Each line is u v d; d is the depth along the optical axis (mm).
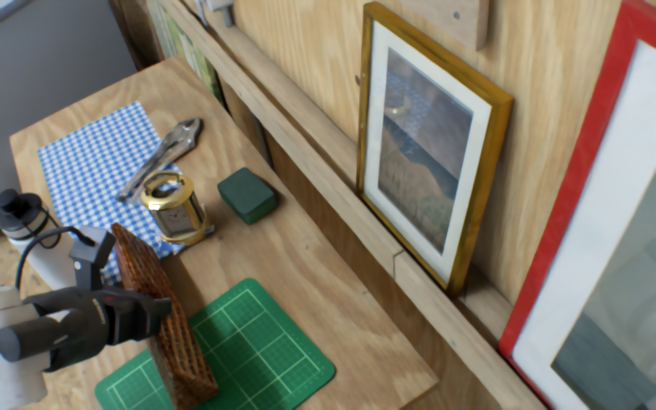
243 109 1447
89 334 594
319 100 913
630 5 307
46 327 511
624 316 423
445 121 565
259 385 772
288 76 993
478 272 696
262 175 1035
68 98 2055
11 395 494
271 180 1025
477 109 511
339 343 804
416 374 759
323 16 739
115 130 1173
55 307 568
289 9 832
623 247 399
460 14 454
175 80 1261
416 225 700
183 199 880
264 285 882
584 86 394
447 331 649
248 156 1072
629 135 354
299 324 831
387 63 617
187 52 1624
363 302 842
